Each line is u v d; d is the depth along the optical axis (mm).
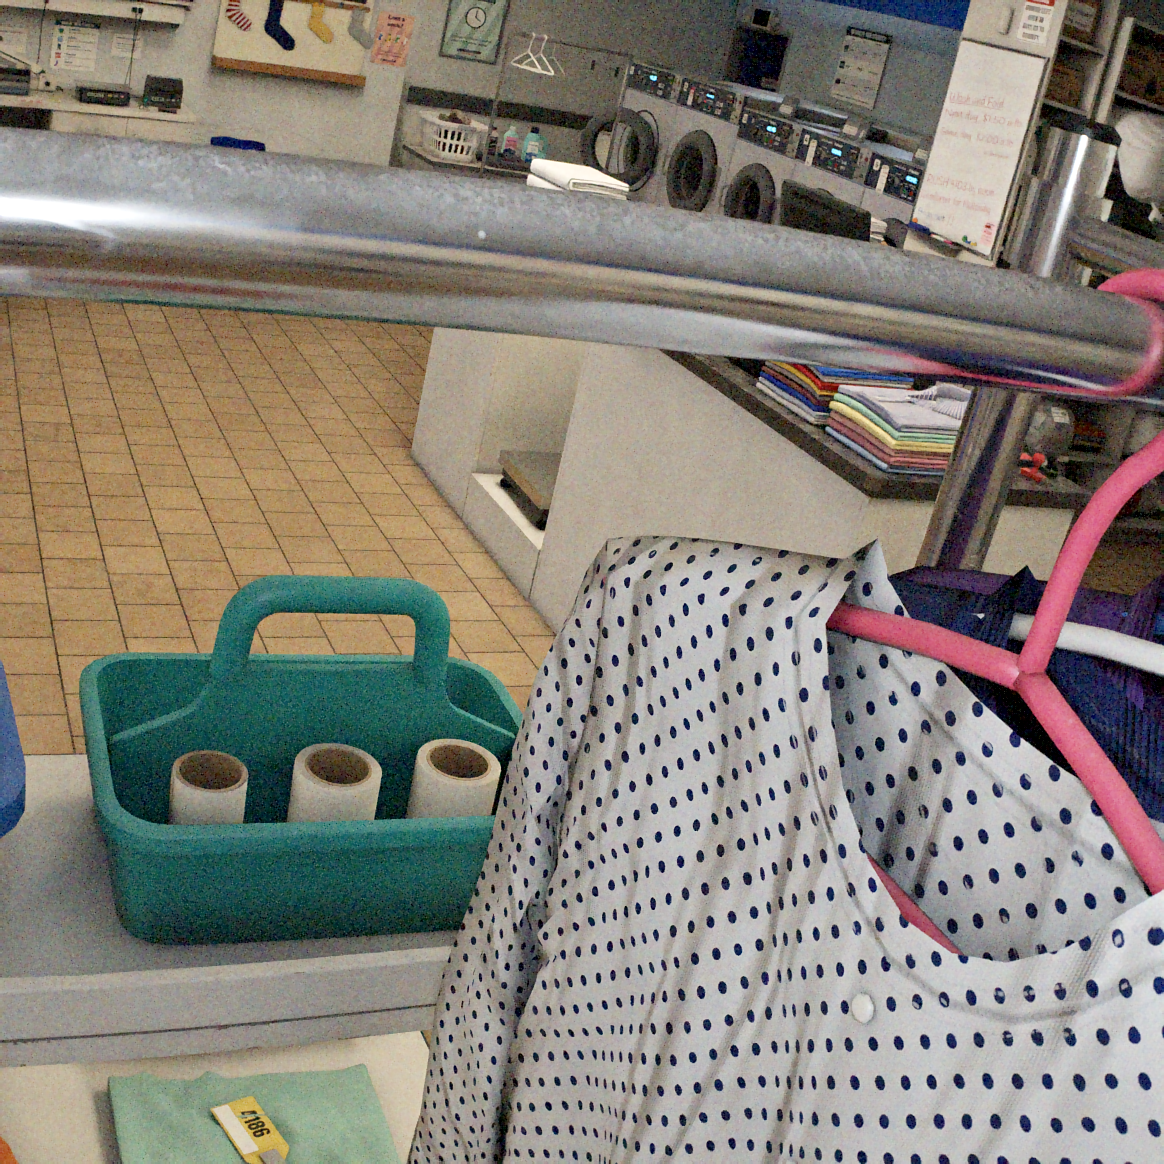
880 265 246
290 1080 1248
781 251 235
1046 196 561
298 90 8086
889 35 10229
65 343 5990
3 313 6221
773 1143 424
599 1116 529
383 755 881
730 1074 445
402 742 882
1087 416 6578
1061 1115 303
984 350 260
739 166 9018
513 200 213
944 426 3022
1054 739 317
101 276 187
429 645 848
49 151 180
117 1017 703
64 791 900
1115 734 406
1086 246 552
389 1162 1178
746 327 235
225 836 742
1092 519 308
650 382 3848
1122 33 5292
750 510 3401
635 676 494
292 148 8247
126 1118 1146
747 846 442
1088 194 559
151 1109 1166
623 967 504
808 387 3252
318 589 803
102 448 4955
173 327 6548
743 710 428
